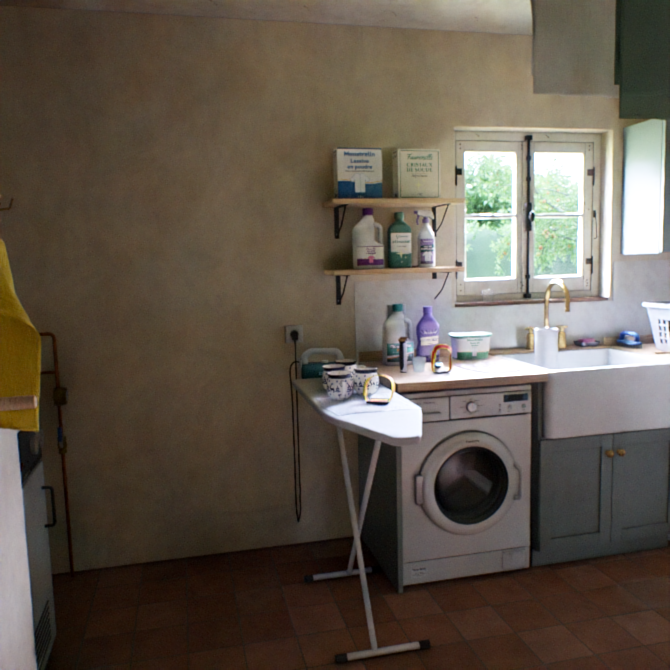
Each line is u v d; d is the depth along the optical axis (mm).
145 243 2947
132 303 2962
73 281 2894
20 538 1664
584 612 2568
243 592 2795
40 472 2281
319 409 2348
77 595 2807
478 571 2859
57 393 2848
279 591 2796
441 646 2370
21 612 1636
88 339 2935
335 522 3302
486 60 3224
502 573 2901
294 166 3064
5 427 1364
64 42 2784
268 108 3008
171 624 2562
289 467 3216
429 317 3090
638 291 3554
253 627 2526
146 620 2595
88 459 2991
